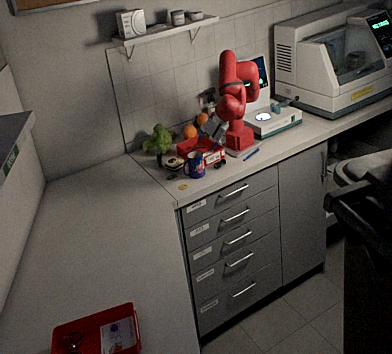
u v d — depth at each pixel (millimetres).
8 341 1351
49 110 2133
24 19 1963
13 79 2005
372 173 1259
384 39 2448
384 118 2842
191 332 1265
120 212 1884
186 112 2537
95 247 1690
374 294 1335
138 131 2410
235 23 2527
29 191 1942
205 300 2222
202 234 2071
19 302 1491
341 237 3001
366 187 1239
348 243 1294
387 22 2521
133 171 2206
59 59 2086
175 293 1409
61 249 1713
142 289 1448
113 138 2352
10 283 1571
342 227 1263
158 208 1867
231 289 2302
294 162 2253
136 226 1773
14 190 1758
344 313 1550
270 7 2623
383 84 2480
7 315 1447
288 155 2185
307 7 2773
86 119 2242
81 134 2253
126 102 2319
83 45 2123
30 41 2000
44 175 2220
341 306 2492
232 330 2444
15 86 2014
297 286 2662
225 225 2133
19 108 2011
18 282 1581
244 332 2422
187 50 2416
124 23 2053
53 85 2107
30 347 1316
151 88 2371
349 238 1287
